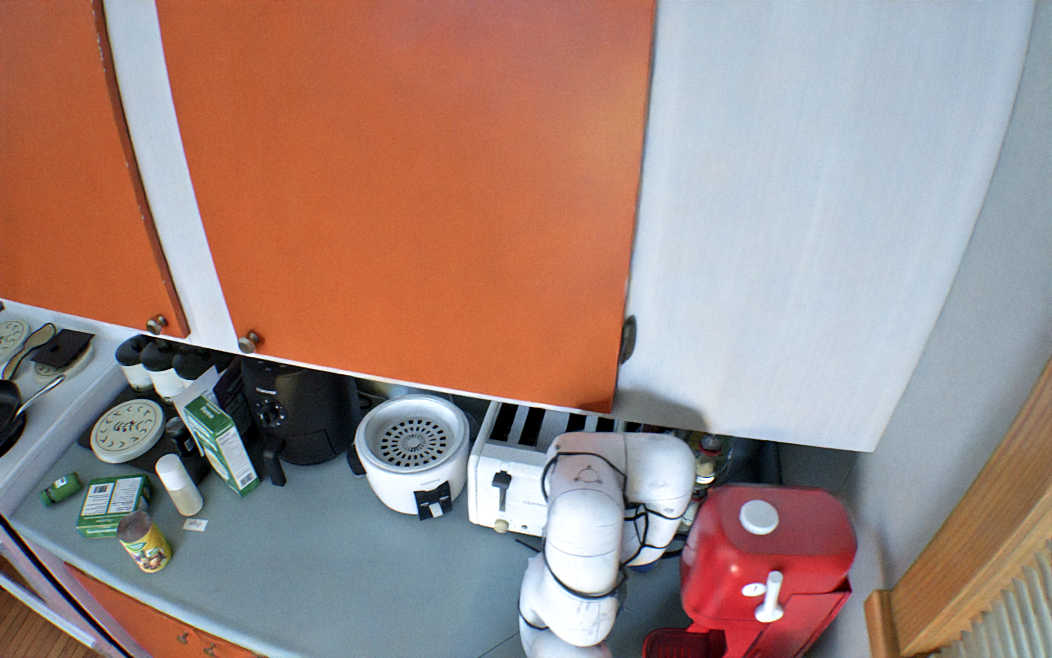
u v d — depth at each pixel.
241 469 1.092
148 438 1.196
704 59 0.482
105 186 0.679
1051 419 0.333
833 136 0.493
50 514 1.015
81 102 0.608
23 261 0.818
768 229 0.561
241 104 0.574
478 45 0.497
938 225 0.513
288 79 0.548
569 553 0.557
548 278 0.625
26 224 0.762
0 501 0.963
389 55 0.517
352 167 0.594
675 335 0.656
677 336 0.656
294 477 1.175
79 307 0.844
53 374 1.268
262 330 0.765
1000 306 0.448
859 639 0.608
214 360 1.205
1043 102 0.379
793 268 0.578
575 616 0.568
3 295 0.896
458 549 1.056
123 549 0.980
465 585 0.994
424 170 0.581
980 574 0.386
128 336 1.418
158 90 0.602
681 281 0.615
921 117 0.461
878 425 0.668
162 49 0.550
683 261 0.602
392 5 0.488
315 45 0.523
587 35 0.475
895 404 0.645
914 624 0.466
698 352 0.663
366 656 0.870
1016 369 0.412
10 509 0.992
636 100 0.499
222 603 0.920
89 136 0.636
